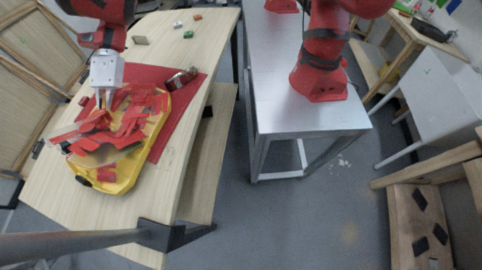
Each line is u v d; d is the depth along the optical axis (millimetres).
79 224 283
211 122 1098
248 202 1075
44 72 1055
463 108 470
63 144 240
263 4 853
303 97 499
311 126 452
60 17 1083
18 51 785
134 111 399
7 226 783
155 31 663
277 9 782
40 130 1092
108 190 322
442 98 584
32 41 873
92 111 403
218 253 915
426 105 694
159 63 540
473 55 640
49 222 869
